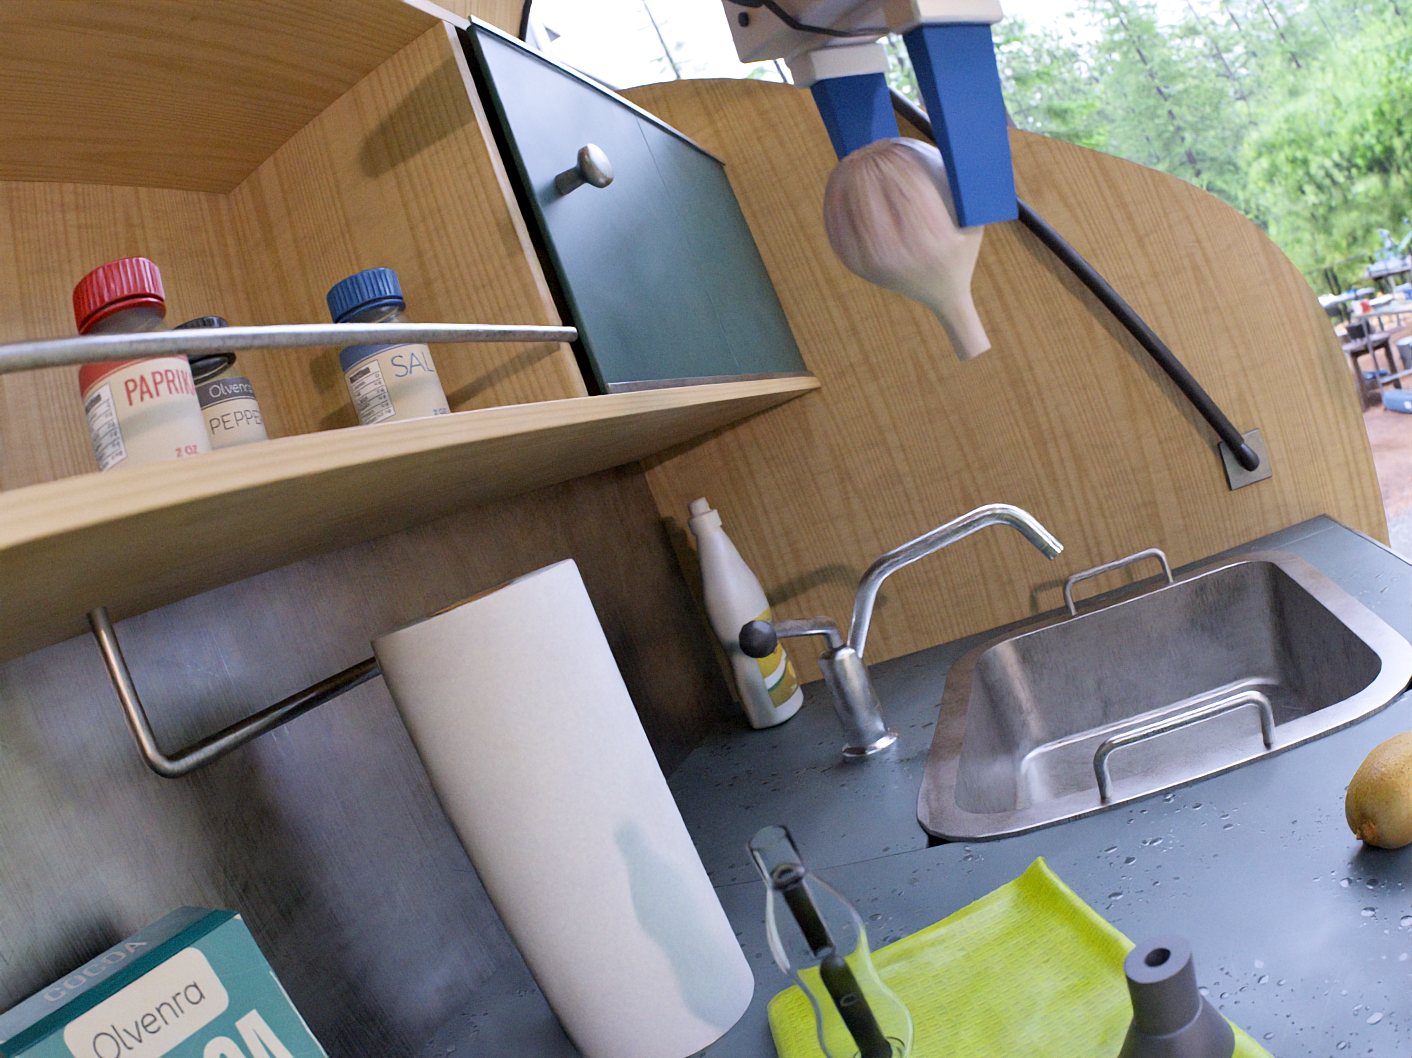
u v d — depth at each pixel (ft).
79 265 1.175
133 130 1.143
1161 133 65.439
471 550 2.053
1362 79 32.408
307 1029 0.865
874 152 0.773
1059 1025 0.853
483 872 1.153
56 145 1.030
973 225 0.748
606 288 1.545
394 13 1.234
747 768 2.377
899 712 2.346
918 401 2.698
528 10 2.769
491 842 1.116
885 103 0.885
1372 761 0.874
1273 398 2.290
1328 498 2.277
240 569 1.232
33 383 1.057
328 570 1.606
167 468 0.593
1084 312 2.458
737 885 1.684
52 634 0.902
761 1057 1.083
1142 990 0.647
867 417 2.764
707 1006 1.164
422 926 1.500
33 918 0.806
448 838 1.660
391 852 1.507
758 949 1.401
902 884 1.440
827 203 0.811
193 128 1.255
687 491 3.023
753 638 1.767
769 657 2.673
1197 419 2.398
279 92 1.302
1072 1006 0.875
